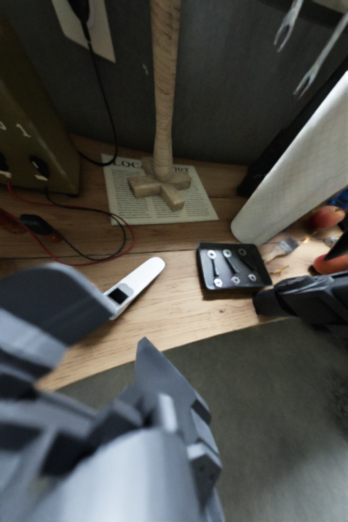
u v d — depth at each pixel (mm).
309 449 925
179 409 81
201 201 403
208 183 459
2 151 231
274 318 281
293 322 1287
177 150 471
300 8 348
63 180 268
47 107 260
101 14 285
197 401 81
